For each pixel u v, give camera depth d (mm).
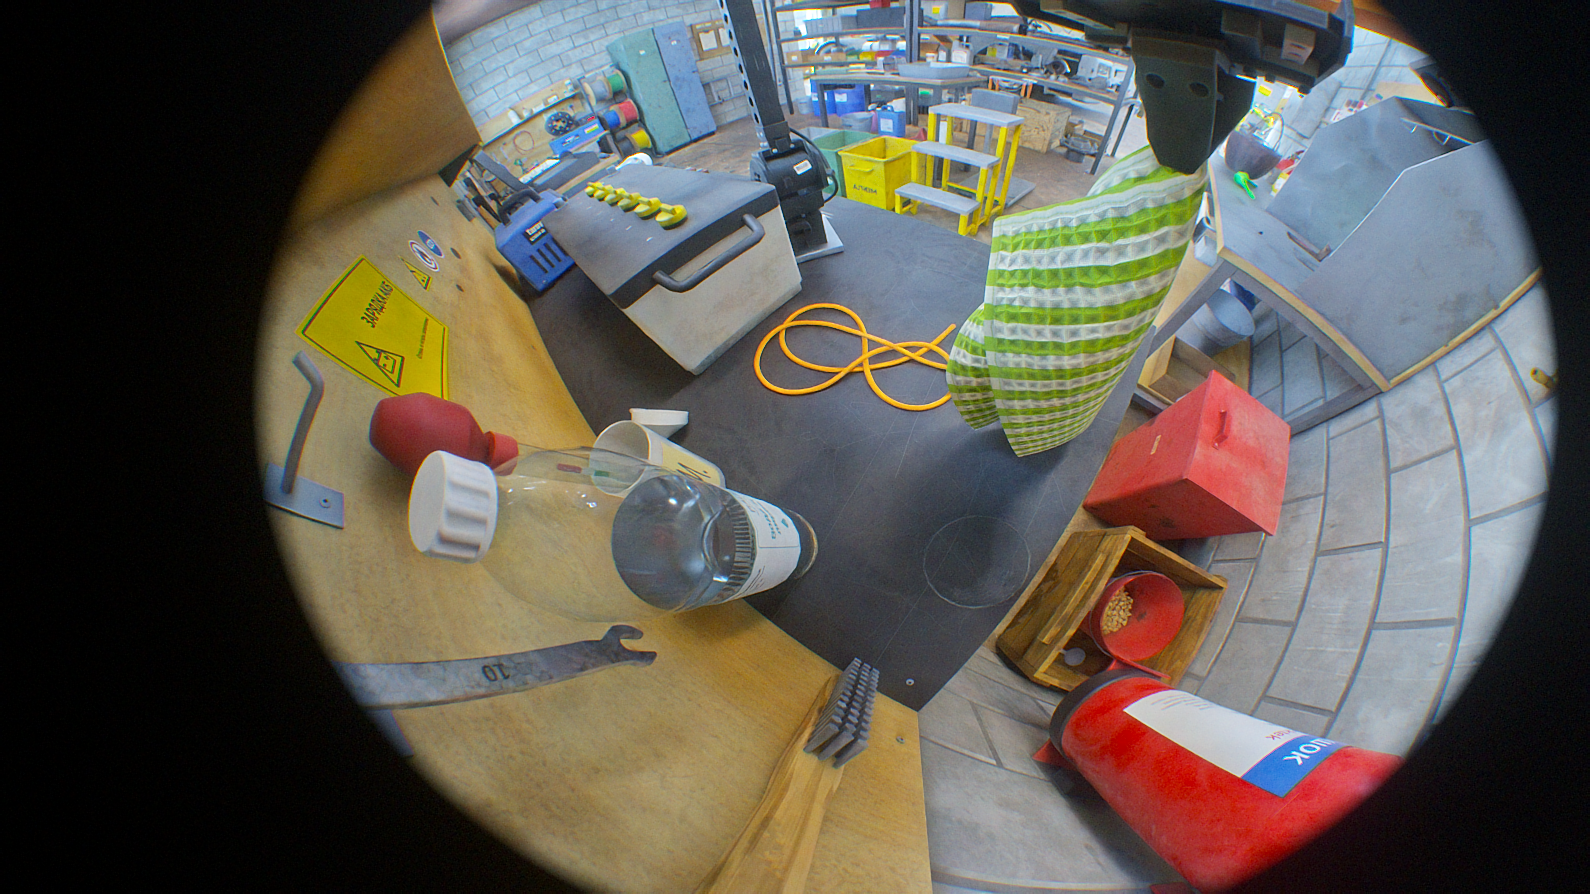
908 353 422
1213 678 429
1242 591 571
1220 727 100
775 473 361
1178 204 97
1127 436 1094
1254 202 742
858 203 626
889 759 137
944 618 287
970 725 278
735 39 205
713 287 352
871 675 184
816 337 451
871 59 2327
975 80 1469
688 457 289
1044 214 149
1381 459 341
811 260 532
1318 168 448
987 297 196
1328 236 582
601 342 458
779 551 209
